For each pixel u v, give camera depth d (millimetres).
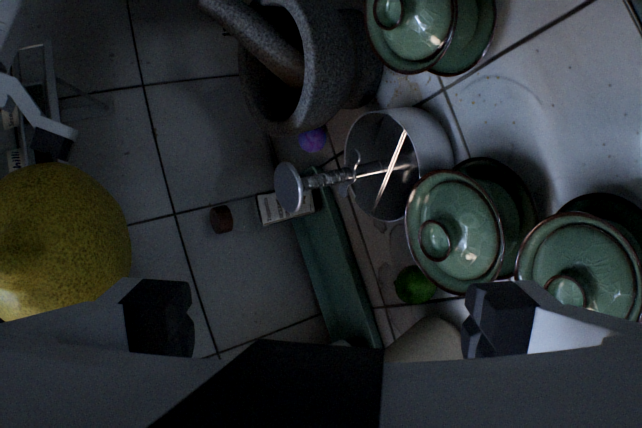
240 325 628
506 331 78
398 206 440
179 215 625
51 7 588
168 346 82
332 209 600
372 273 578
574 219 273
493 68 372
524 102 354
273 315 657
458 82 408
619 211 291
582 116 313
